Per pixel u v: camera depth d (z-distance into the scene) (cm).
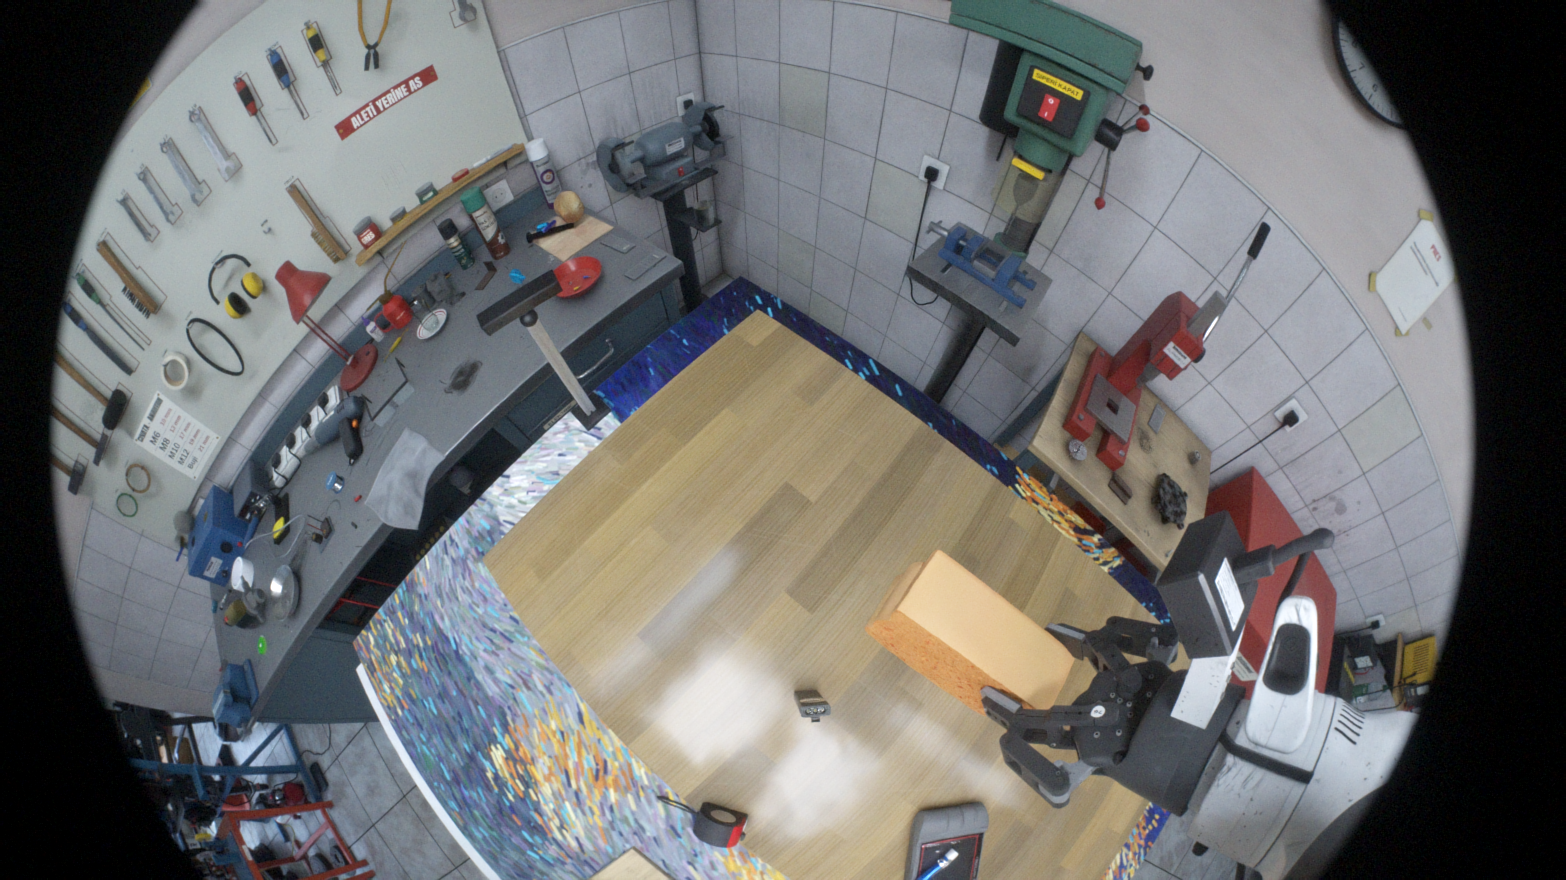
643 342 109.3
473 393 78.9
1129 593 55.7
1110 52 26.7
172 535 36.2
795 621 58.3
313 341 73.8
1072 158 60.7
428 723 47.0
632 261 96.1
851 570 61.7
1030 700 20.7
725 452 71.3
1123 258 72.7
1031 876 33.3
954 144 86.8
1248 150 30.0
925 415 74.2
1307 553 7.0
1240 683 51.0
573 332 85.6
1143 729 11.3
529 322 50.8
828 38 82.8
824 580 61.1
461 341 86.7
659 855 40.3
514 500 67.4
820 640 56.9
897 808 43.6
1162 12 24.6
